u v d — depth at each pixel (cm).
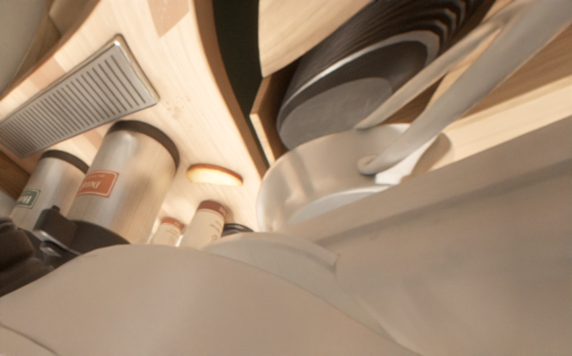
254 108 28.8
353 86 25.0
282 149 34.4
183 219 77.6
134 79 42.7
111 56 40.4
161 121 50.4
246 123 52.1
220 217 64.5
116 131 53.3
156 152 51.8
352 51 25.1
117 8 36.8
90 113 53.0
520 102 25.8
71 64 45.5
